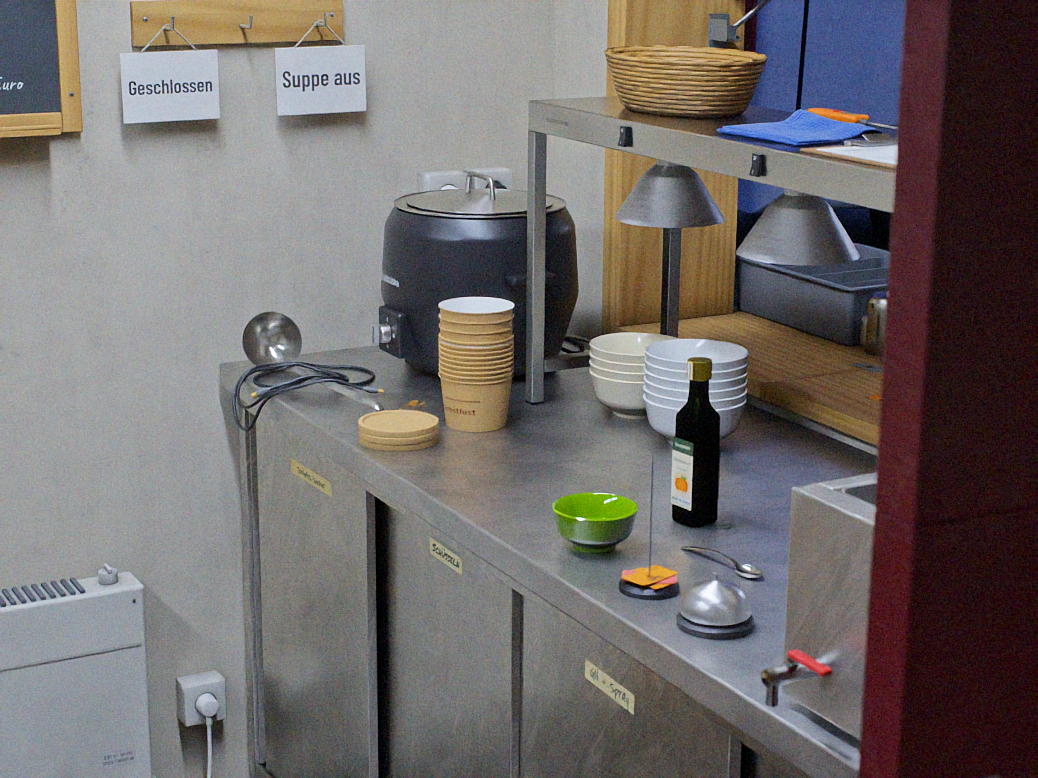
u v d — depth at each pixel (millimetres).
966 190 1072
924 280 1080
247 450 3152
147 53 2928
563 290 2988
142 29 2937
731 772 1950
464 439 2698
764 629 2006
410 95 3205
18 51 2856
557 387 2988
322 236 3186
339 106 3106
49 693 3026
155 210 3032
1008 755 1198
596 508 2295
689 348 2734
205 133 3043
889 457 1128
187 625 3234
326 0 3074
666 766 2058
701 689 1906
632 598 2091
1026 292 1111
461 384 2711
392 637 2770
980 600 1154
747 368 2915
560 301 2984
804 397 2748
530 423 2782
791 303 3178
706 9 3124
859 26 8048
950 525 1128
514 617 2354
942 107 1051
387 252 3004
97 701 3070
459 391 2716
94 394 3055
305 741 3077
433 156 3253
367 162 3195
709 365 2288
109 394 3067
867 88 8133
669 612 2051
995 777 1193
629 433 2735
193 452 3164
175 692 3252
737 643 1968
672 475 2336
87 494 3089
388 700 2813
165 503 3161
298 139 3124
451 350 2706
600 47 3187
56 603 2996
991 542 1147
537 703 2317
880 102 8168
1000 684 1179
